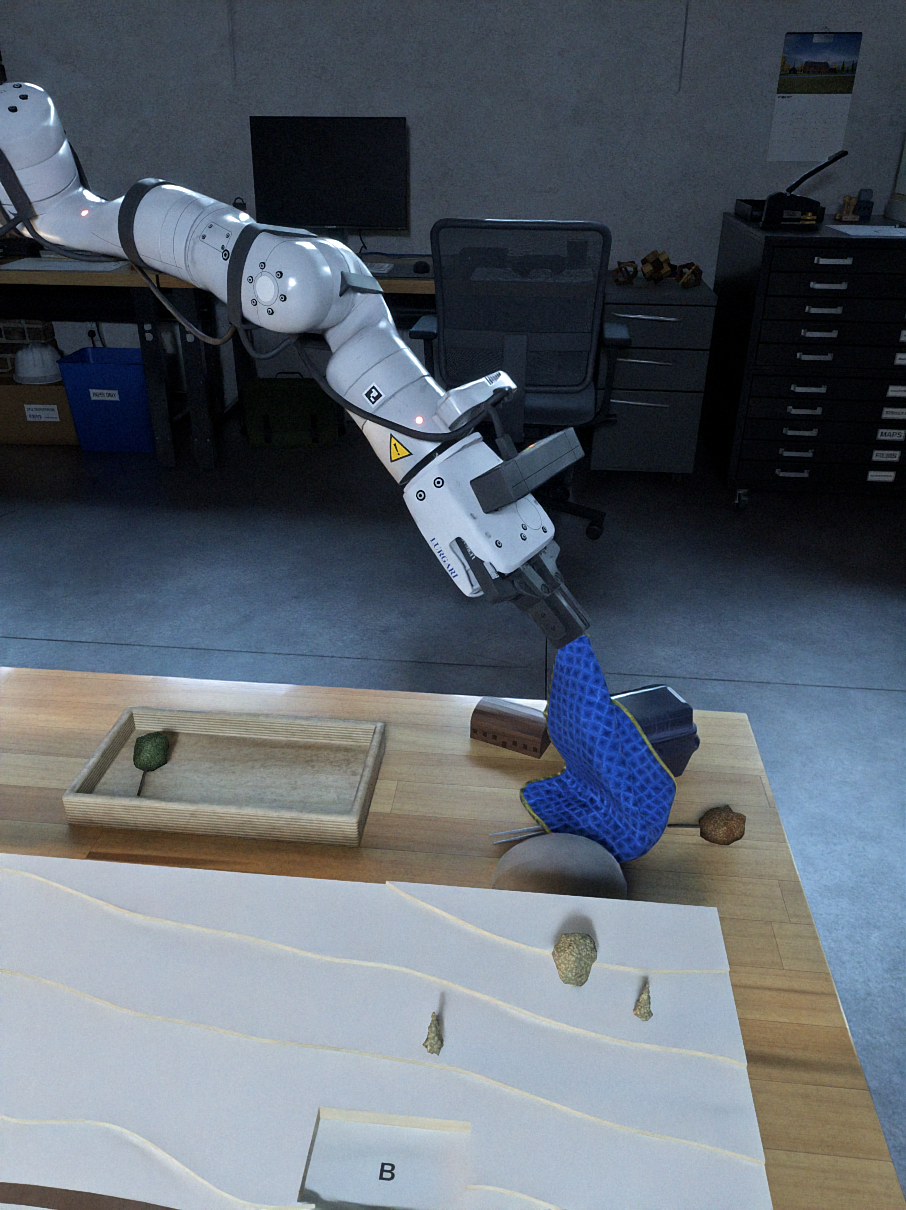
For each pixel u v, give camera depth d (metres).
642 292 3.213
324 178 3.495
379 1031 0.463
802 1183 0.494
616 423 3.407
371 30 3.543
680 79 3.515
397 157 3.439
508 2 3.455
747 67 3.474
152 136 3.801
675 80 3.518
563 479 3.356
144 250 0.743
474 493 0.643
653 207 3.733
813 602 2.697
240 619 2.585
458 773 0.800
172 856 0.708
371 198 3.507
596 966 0.495
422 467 0.754
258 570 2.863
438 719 0.871
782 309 2.953
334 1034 0.461
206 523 3.190
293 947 0.505
